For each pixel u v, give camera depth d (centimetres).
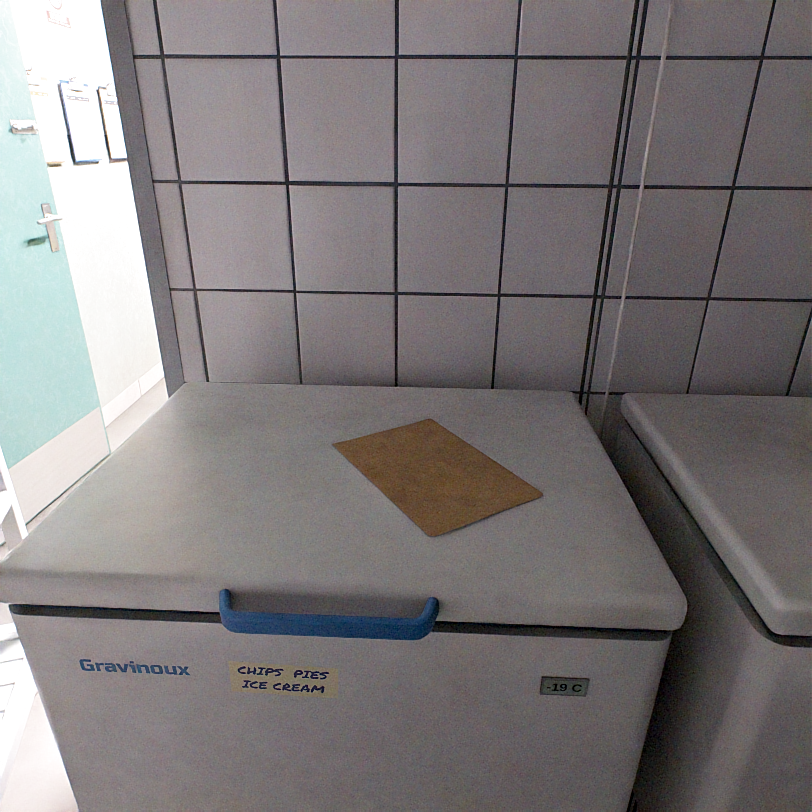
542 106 102.6
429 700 71.2
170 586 65.5
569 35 98.1
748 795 75.6
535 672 68.5
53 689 73.5
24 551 69.7
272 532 73.4
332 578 65.7
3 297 199.5
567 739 72.9
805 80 99.2
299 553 69.7
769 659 66.7
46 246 218.1
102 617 68.3
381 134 105.7
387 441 95.4
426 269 115.1
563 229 110.9
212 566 67.4
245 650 69.3
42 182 214.4
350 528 74.2
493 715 71.8
